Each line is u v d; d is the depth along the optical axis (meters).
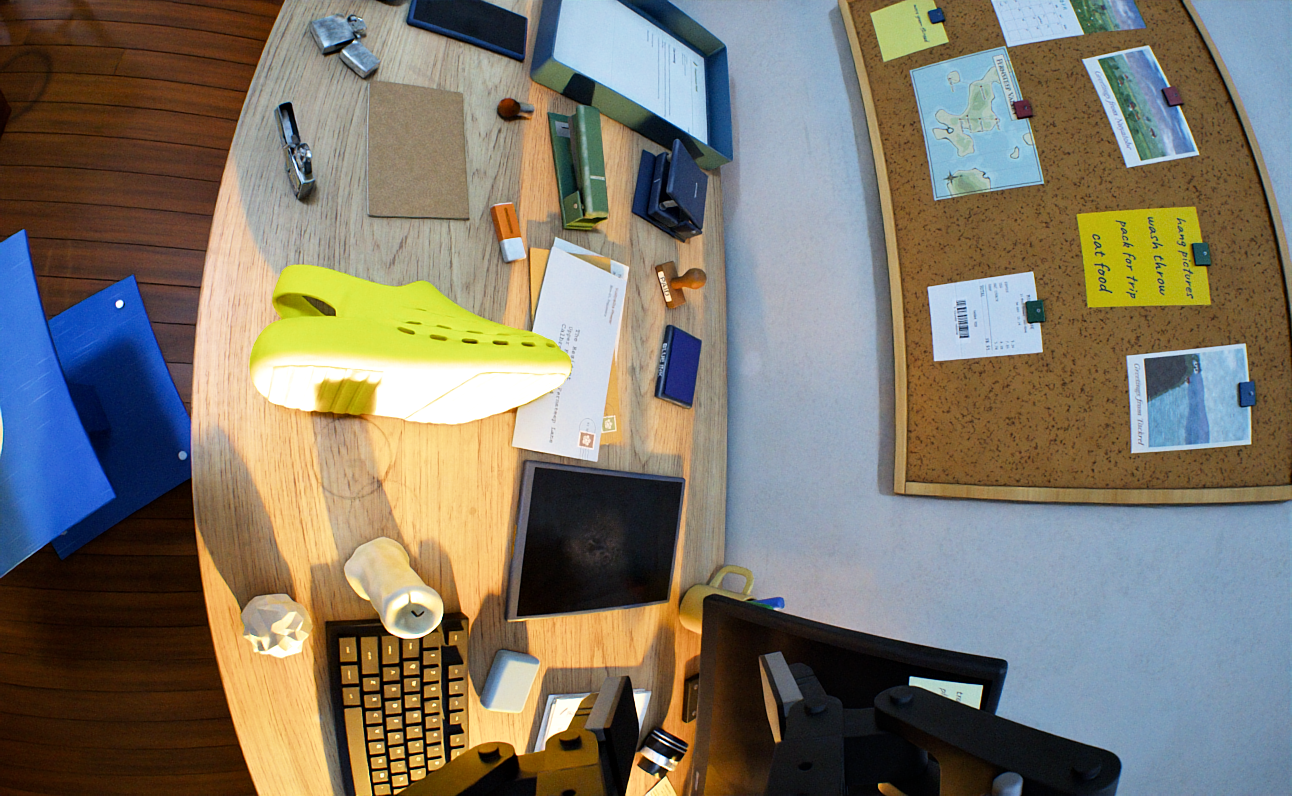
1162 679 0.257
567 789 0.068
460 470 0.453
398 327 0.343
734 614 0.449
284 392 0.301
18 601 0.435
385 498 0.403
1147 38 0.260
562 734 0.096
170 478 0.739
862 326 0.595
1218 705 0.185
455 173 0.451
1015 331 0.436
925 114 0.503
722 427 0.721
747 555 0.710
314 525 0.358
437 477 0.437
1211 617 0.229
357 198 0.390
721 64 0.718
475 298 0.471
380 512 0.398
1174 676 0.246
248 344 0.329
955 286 0.489
